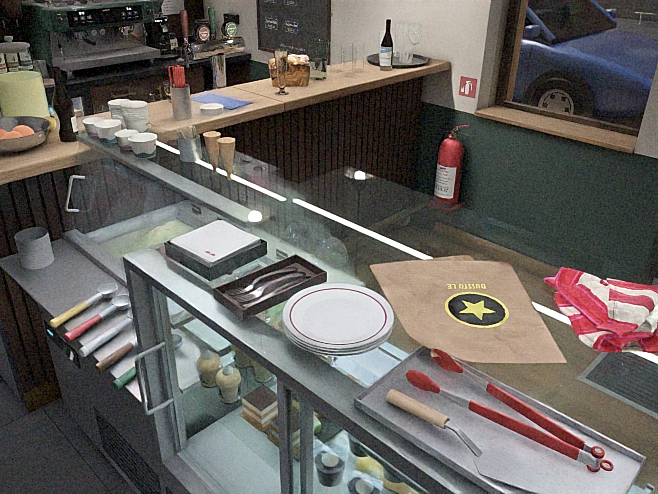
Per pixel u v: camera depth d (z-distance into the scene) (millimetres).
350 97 3258
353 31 3942
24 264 1939
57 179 2252
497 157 3490
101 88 4007
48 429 2441
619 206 3079
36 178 2212
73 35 3892
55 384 2568
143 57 4181
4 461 2295
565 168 3217
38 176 2198
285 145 3034
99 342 1583
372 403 830
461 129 3601
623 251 3143
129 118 1953
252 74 4834
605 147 3030
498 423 788
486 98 3522
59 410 2535
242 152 2849
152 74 4214
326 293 1030
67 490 2182
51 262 1975
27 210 2211
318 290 1032
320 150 3233
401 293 1078
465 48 3403
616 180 3046
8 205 2156
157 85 4292
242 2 4629
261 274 1112
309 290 1030
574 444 751
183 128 2355
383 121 3536
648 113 2834
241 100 2689
